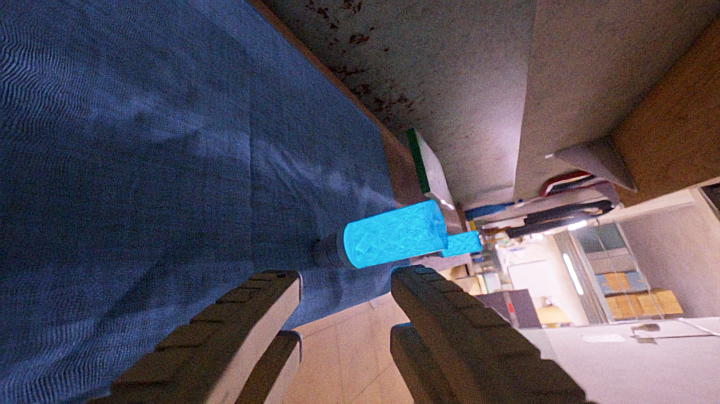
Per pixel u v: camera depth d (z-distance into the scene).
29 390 0.066
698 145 0.440
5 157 0.076
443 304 0.088
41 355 0.069
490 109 0.466
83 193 0.088
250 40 0.193
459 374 0.065
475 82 0.386
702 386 1.483
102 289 0.084
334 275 0.194
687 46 0.395
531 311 4.239
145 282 0.094
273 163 0.175
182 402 0.050
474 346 0.067
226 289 0.118
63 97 0.091
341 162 0.264
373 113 0.414
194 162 0.126
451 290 0.097
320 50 0.285
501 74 0.379
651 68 0.434
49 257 0.077
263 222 0.152
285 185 0.179
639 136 0.582
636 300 6.556
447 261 0.571
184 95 0.132
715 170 0.424
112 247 0.090
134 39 0.119
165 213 0.108
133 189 0.101
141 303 0.090
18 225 0.074
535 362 0.060
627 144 0.637
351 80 0.336
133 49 0.117
